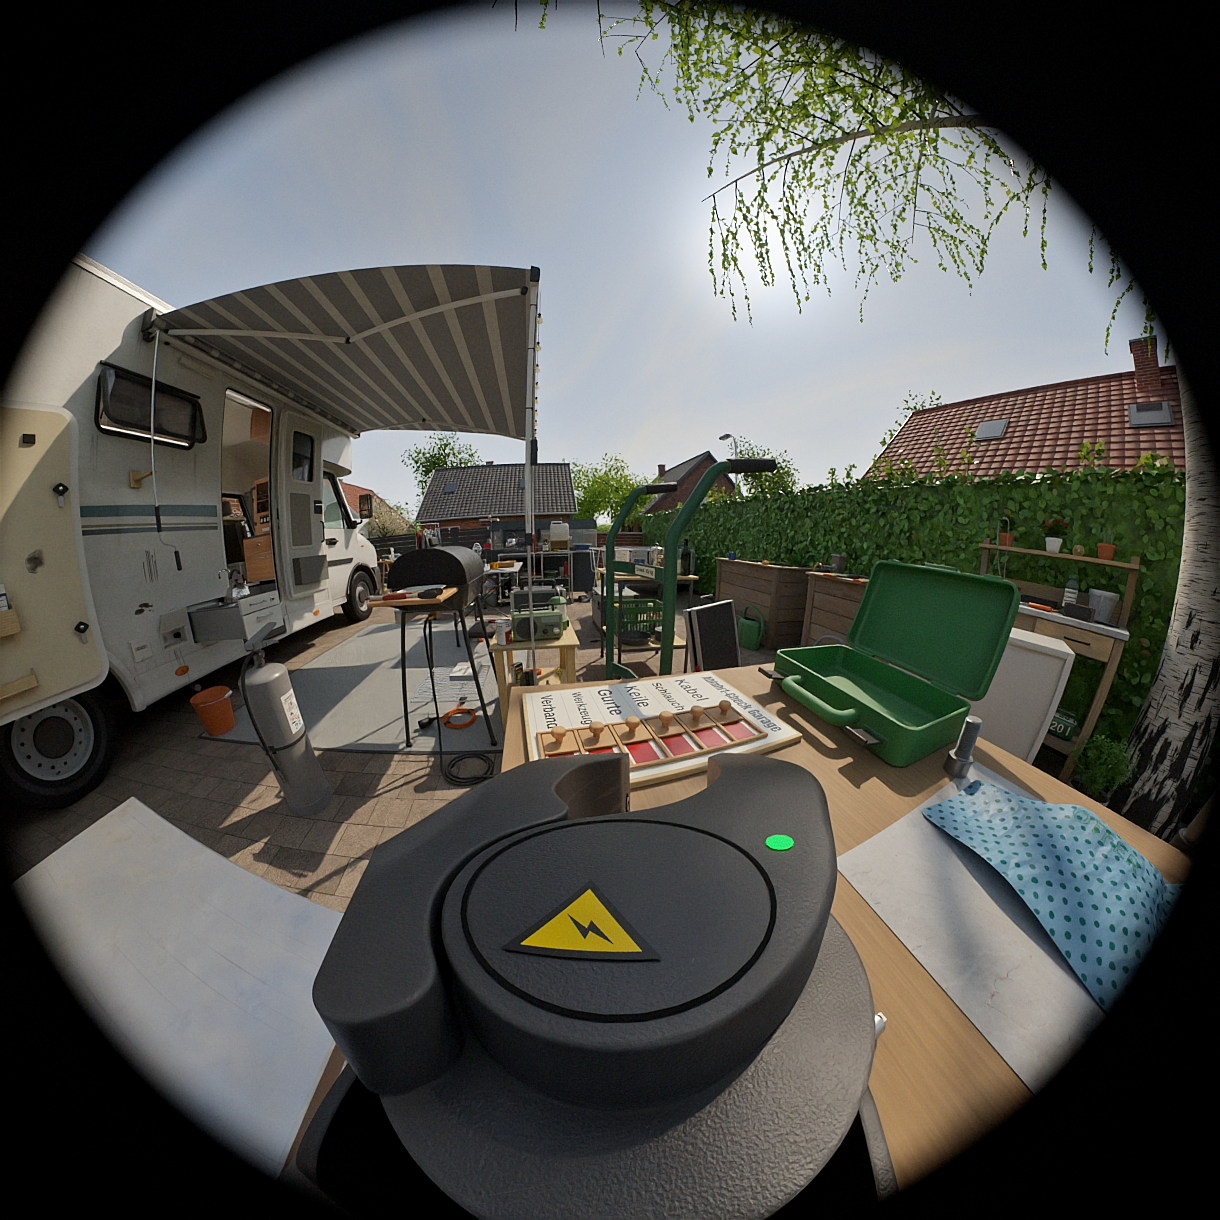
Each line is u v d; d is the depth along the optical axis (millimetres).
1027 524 1008
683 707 408
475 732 1653
